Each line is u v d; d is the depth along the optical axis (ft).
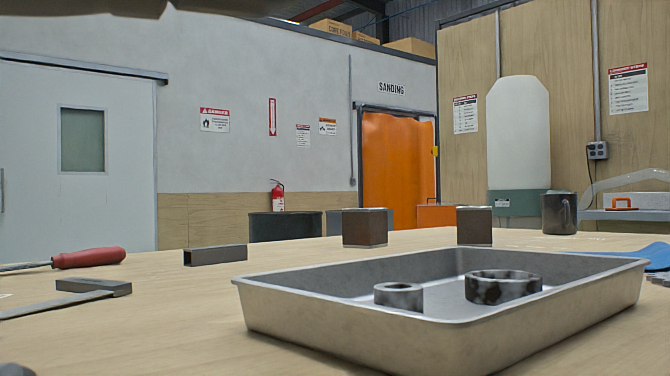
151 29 16.818
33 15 0.599
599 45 10.227
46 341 1.186
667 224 7.599
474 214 3.138
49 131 14.602
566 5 10.726
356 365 0.989
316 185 21.271
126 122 16.046
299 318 1.087
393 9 41.093
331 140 21.859
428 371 0.845
